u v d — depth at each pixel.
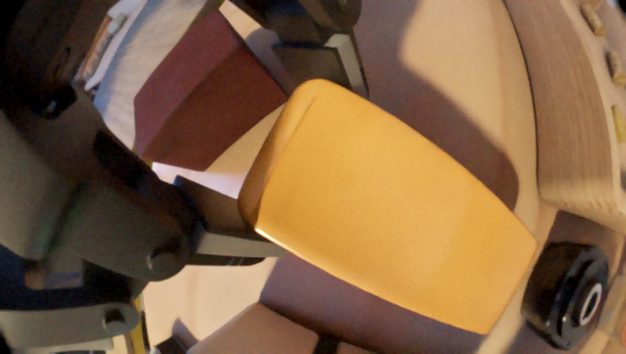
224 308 0.112
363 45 0.104
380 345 0.089
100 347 0.145
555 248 0.060
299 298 0.101
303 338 0.082
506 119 0.081
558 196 0.054
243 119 0.102
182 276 0.123
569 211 0.057
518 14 0.063
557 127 0.052
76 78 0.621
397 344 0.086
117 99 0.182
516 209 0.077
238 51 0.064
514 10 0.066
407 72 0.096
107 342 0.160
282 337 0.078
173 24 0.162
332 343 0.084
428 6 0.095
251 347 0.065
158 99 0.072
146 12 0.217
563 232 0.064
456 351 0.077
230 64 0.067
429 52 0.094
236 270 0.112
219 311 0.113
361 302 0.094
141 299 0.784
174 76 0.071
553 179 0.056
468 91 0.087
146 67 0.164
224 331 0.067
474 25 0.086
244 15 0.131
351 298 0.095
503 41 0.080
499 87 0.082
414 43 0.096
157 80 0.075
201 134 0.092
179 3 0.171
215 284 0.115
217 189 0.119
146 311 0.137
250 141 0.115
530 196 0.074
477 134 0.085
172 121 0.072
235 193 0.115
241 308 0.109
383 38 0.101
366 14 0.105
